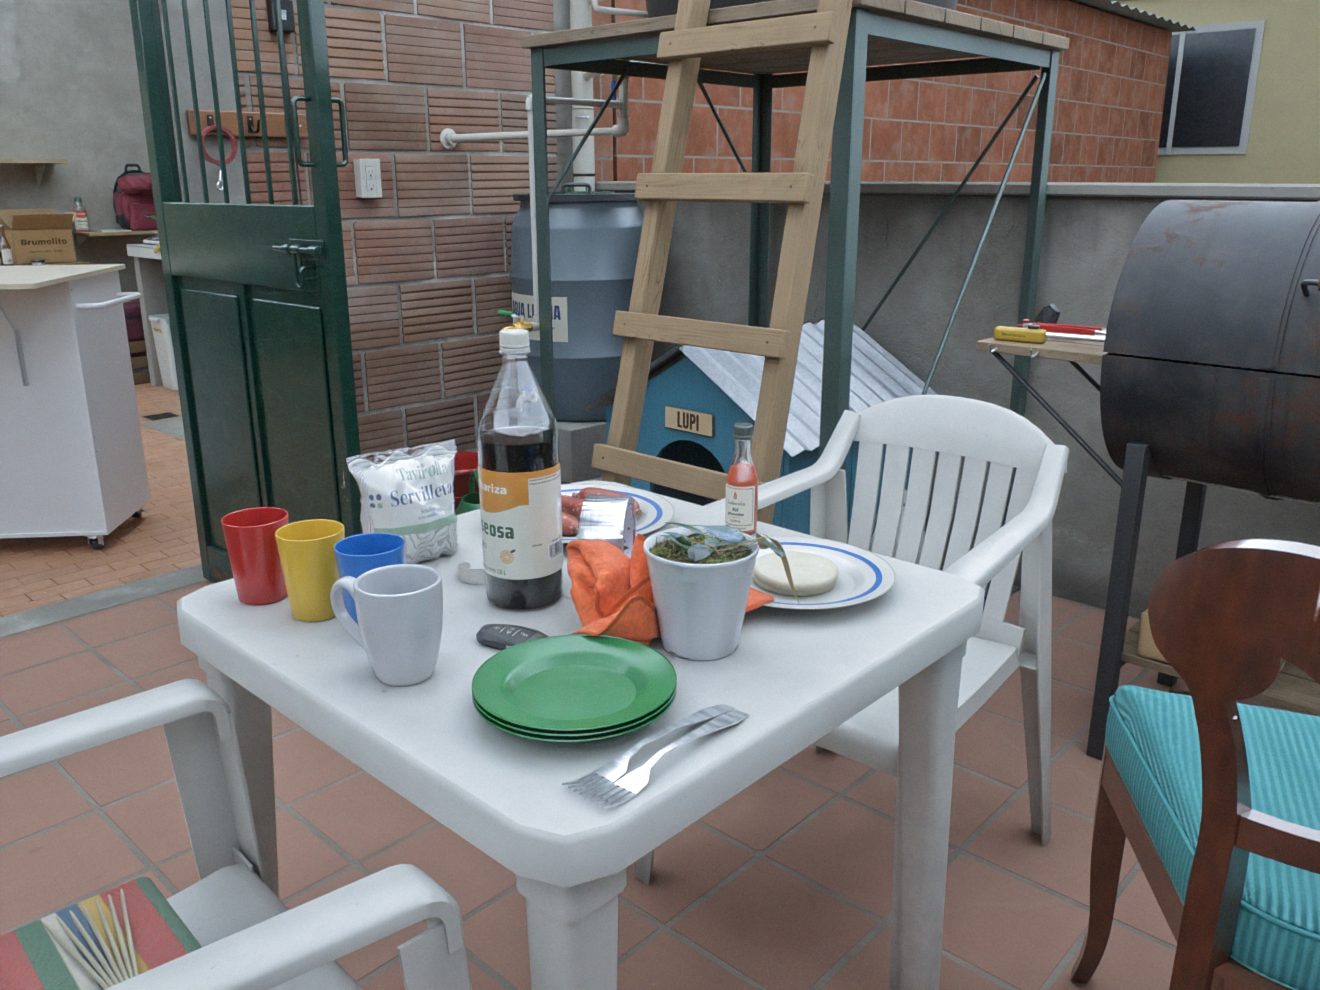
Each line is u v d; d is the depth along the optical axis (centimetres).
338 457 252.1
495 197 374.9
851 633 112.9
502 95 368.1
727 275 368.2
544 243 277.8
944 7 244.5
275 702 105.2
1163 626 101.4
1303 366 176.3
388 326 352.3
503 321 388.0
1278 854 99.4
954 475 187.9
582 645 103.8
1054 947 167.0
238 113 251.9
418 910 80.0
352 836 196.0
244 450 285.4
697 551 103.2
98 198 636.9
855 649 109.0
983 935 169.8
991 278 301.4
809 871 185.9
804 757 222.5
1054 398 296.1
